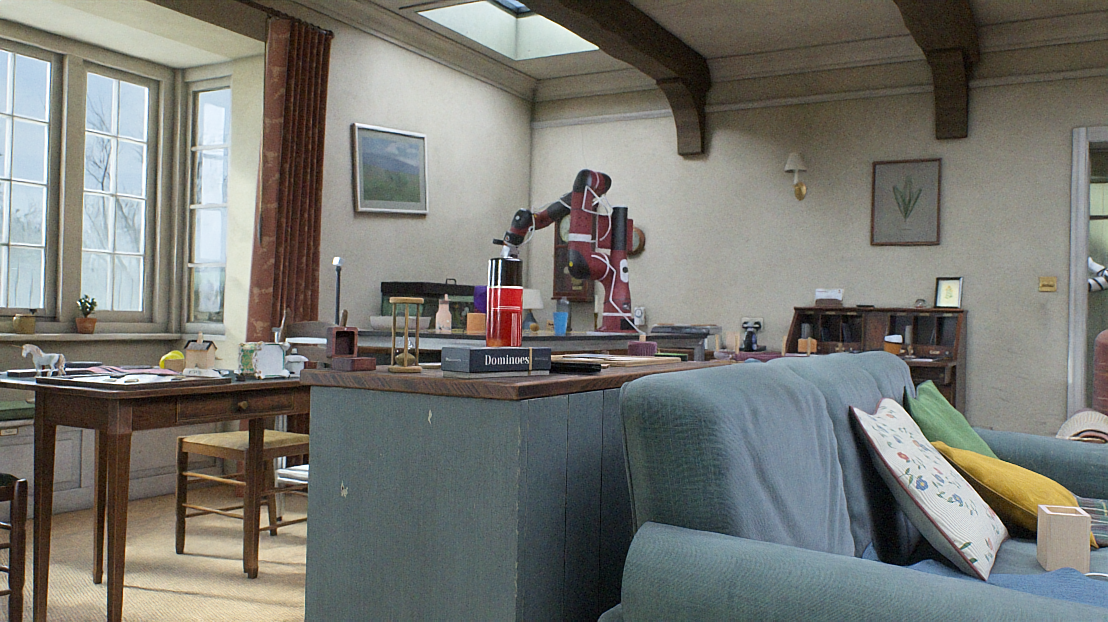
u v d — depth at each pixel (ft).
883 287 18.645
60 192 15.307
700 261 20.568
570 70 21.373
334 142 16.757
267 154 14.894
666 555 4.244
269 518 12.571
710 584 4.084
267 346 9.515
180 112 17.019
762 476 4.815
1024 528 7.401
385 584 4.811
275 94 14.869
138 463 14.796
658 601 4.173
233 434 11.748
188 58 16.339
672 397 4.490
